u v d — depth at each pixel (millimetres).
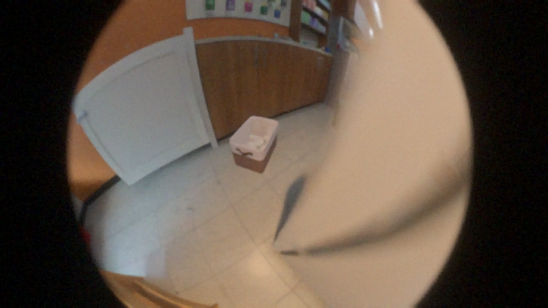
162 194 684
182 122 710
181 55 453
